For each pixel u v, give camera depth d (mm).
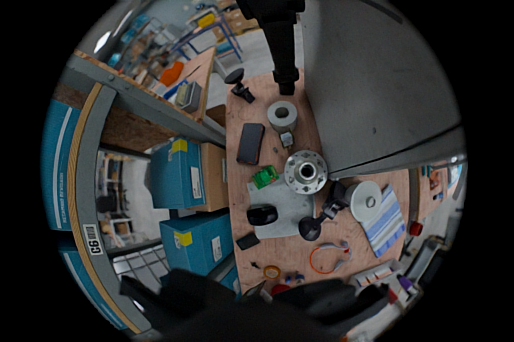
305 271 297
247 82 467
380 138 80
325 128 269
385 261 182
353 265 241
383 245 202
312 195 336
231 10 1844
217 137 452
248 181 404
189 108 373
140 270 588
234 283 384
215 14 1838
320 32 102
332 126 219
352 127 138
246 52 1579
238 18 1349
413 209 172
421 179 147
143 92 159
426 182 129
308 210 333
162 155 341
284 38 133
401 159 54
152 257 860
